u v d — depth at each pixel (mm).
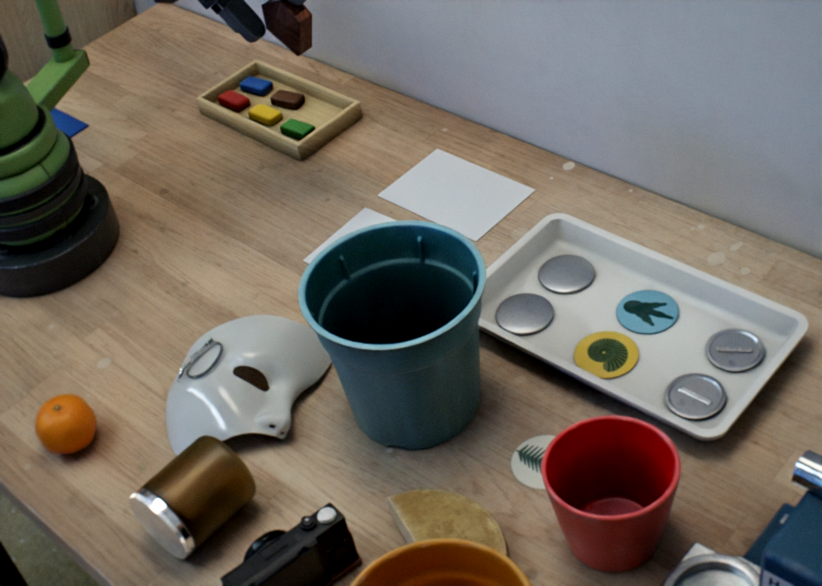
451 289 1124
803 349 1131
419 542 860
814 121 1146
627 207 1335
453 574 871
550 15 1317
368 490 1064
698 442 1060
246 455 1113
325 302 1096
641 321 1184
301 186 1440
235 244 1367
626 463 994
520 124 1451
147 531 1037
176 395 1147
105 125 1603
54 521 1070
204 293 1306
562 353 1167
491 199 1375
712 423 1071
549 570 972
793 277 1212
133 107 1630
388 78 1584
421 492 1019
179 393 1145
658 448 961
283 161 1486
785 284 1205
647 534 923
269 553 943
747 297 1157
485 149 1454
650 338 1167
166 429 1150
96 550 1039
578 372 1108
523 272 1262
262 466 1100
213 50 1726
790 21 1104
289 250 1348
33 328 1291
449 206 1374
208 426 1111
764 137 1201
